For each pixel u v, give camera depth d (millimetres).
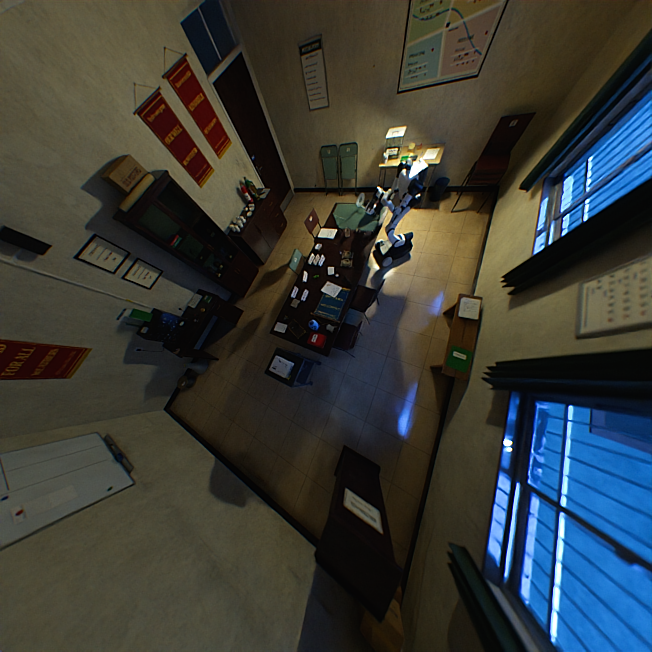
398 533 1804
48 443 1790
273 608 1328
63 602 1020
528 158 2170
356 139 2892
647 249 817
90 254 1793
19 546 1143
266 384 2788
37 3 1229
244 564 1507
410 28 1837
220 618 1187
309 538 1934
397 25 1852
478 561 1061
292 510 2123
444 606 1172
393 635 1279
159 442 2367
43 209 1493
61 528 1288
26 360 1655
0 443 1639
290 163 3710
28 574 1061
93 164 1641
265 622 1248
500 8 1588
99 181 1702
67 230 1631
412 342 2396
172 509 1683
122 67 1612
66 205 1584
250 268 3430
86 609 1028
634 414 730
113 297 2051
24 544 1158
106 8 1455
